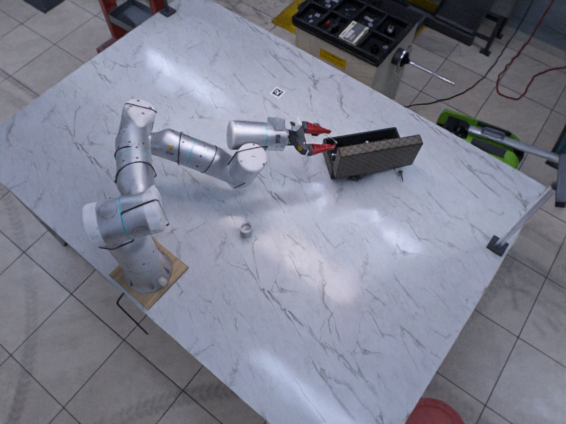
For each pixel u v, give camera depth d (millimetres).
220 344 1438
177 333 1454
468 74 3270
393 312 1492
